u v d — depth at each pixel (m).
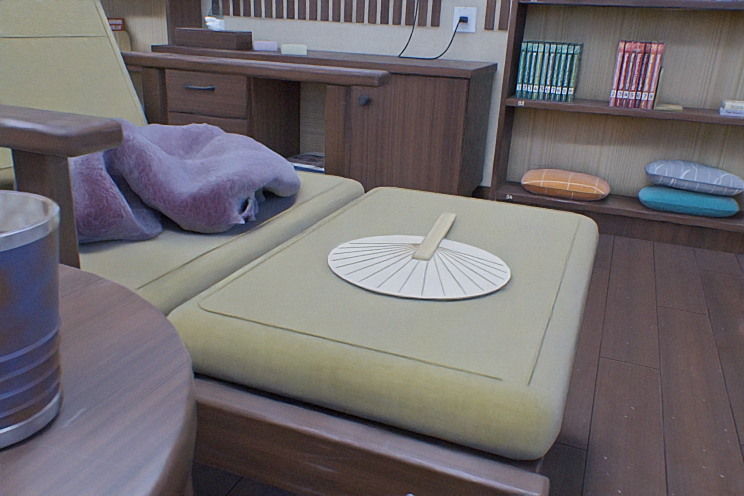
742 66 2.049
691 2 1.879
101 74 1.152
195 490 0.947
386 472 0.509
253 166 0.824
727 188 2.017
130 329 0.350
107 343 0.334
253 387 0.594
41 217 0.267
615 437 1.114
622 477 1.017
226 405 0.556
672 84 2.135
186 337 0.599
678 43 2.094
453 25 2.353
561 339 0.600
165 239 0.778
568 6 2.178
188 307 0.619
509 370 0.533
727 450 1.096
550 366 0.550
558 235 0.877
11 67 0.994
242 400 0.563
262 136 2.415
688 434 1.133
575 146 2.307
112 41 1.194
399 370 0.535
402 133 2.124
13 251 0.228
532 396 0.505
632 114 2.026
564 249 0.824
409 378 0.529
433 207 0.979
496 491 0.477
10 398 0.246
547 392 0.513
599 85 2.217
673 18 2.078
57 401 0.271
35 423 0.259
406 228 0.876
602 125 2.253
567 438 1.105
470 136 2.151
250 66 1.143
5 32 0.998
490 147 2.448
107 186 0.724
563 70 2.092
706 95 2.109
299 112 2.657
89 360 0.318
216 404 0.558
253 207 0.820
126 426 0.270
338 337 0.574
